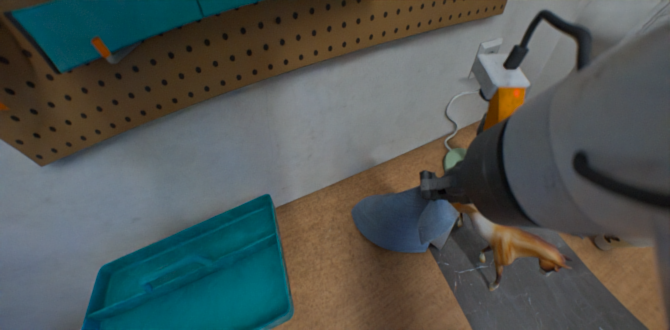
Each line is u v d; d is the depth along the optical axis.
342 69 0.361
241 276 0.353
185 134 0.328
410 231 0.372
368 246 0.443
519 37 0.470
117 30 0.172
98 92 0.226
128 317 0.322
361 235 0.460
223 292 0.339
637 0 0.275
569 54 0.520
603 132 0.071
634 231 0.073
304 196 0.535
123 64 0.222
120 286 0.354
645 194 0.053
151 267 0.373
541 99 0.108
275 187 0.484
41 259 0.357
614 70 0.070
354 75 0.377
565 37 0.520
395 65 0.395
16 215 0.289
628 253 0.357
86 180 0.304
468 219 0.450
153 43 0.223
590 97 0.077
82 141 0.250
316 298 0.395
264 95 0.339
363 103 0.425
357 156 0.523
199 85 0.271
